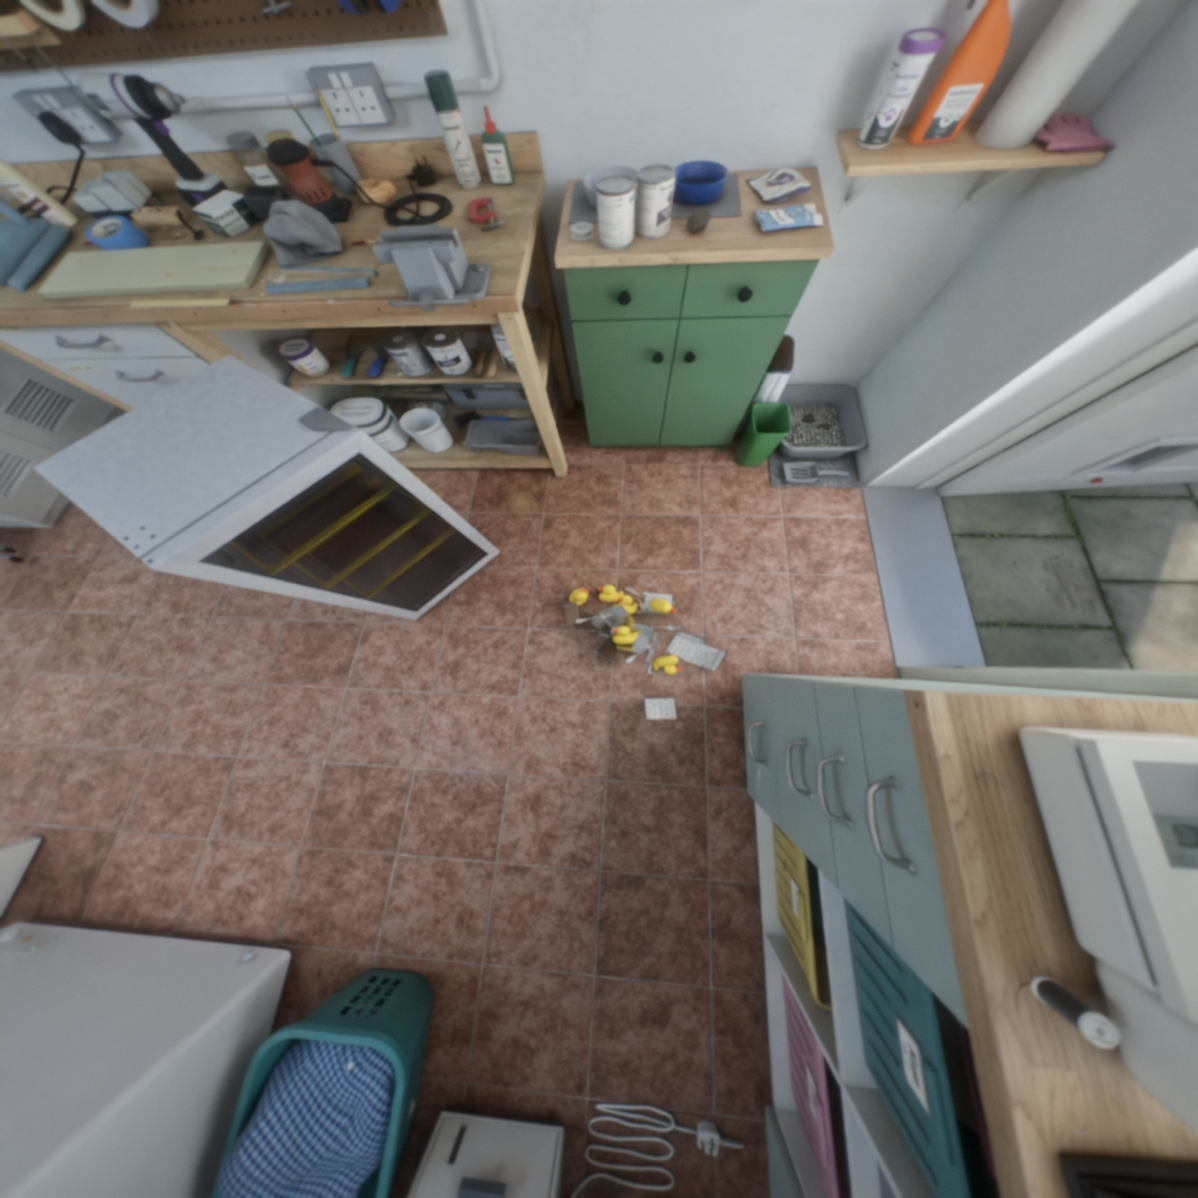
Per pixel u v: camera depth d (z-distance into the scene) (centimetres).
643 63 77.4
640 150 90.7
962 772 43.3
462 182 92.1
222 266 85.5
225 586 156.7
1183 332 79.5
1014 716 44.9
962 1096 54.5
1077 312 82.2
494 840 119.8
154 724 138.9
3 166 86.8
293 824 124.8
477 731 131.3
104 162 95.9
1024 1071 34.9
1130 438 114.3
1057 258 86.7
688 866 114.4
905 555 143.3
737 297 93.9
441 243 66.2
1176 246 67.5
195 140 92.2
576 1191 92.6
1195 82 66.1
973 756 43.8
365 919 114.8
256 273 86.1
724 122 85.4
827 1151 70.0
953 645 131.2
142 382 115.8
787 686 88.1
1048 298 88.2
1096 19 63.5
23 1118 69.2
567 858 117.0
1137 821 34.0
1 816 131.1
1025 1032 35.8
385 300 80.8
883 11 70.2
